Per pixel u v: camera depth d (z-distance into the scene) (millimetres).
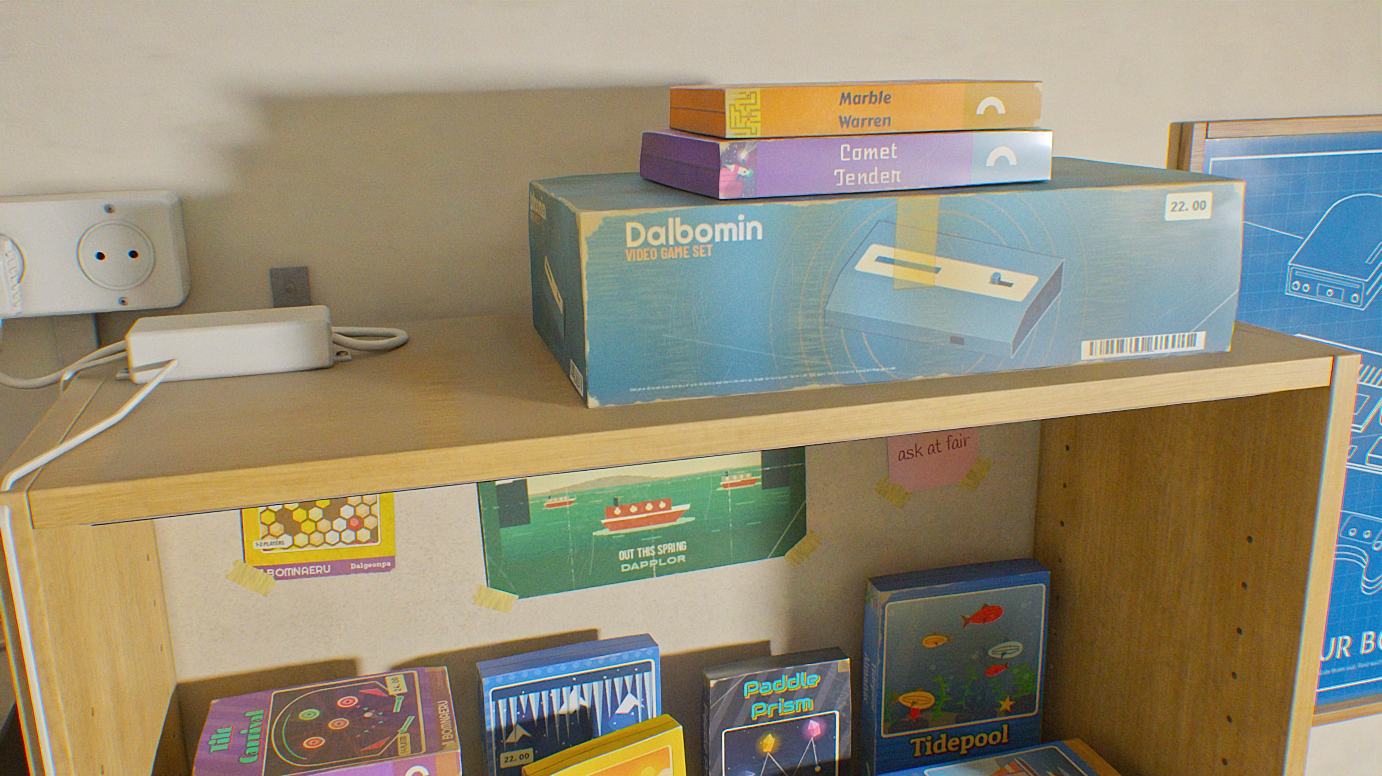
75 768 540
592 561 896
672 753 811
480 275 853
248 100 782
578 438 566
